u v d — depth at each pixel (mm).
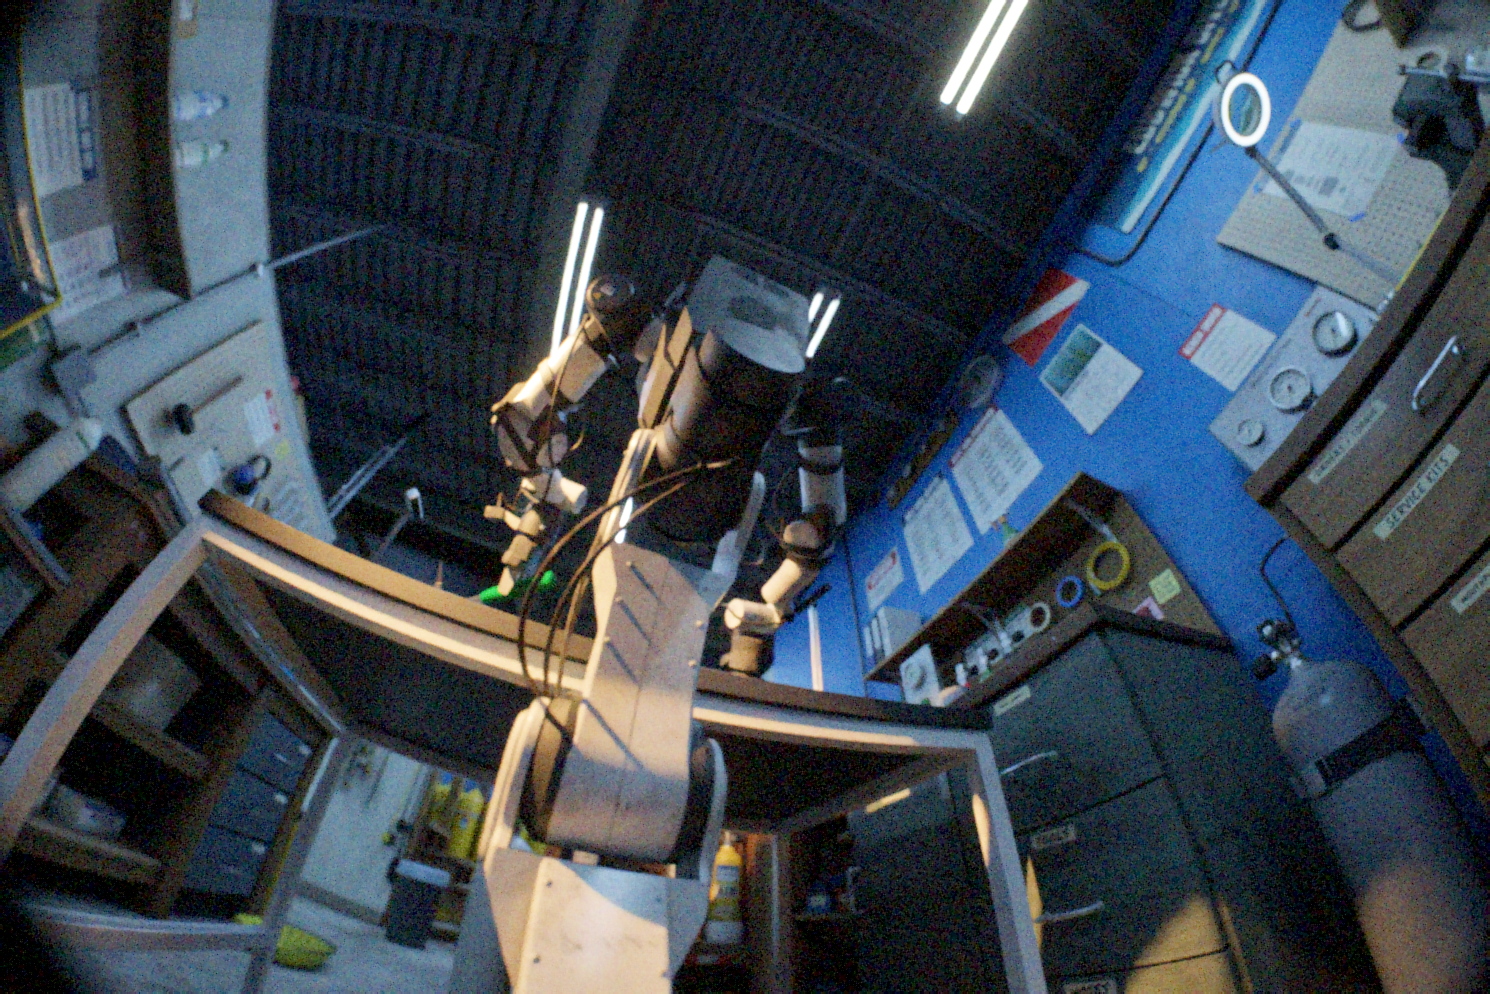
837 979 1008
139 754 534
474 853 2871
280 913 423
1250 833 393
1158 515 1163
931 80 1914
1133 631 691
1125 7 1523
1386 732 264
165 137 430
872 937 775
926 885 731
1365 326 557
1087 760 570
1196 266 1184
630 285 755
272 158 1755
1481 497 203
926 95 1965
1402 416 311
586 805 289
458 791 2898
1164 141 1350
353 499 5020
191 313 788
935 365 2965
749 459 457
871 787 836
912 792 900
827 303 2078
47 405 363
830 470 904
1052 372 1795
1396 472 312
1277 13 771
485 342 2747
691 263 2508
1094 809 519
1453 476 239
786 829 1065
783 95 1958
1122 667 599
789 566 958
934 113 1994
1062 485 1581
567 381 743
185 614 601
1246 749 546
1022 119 1844
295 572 396
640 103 1967
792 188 2291
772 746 686
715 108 1991
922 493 2513
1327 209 717
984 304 2690
